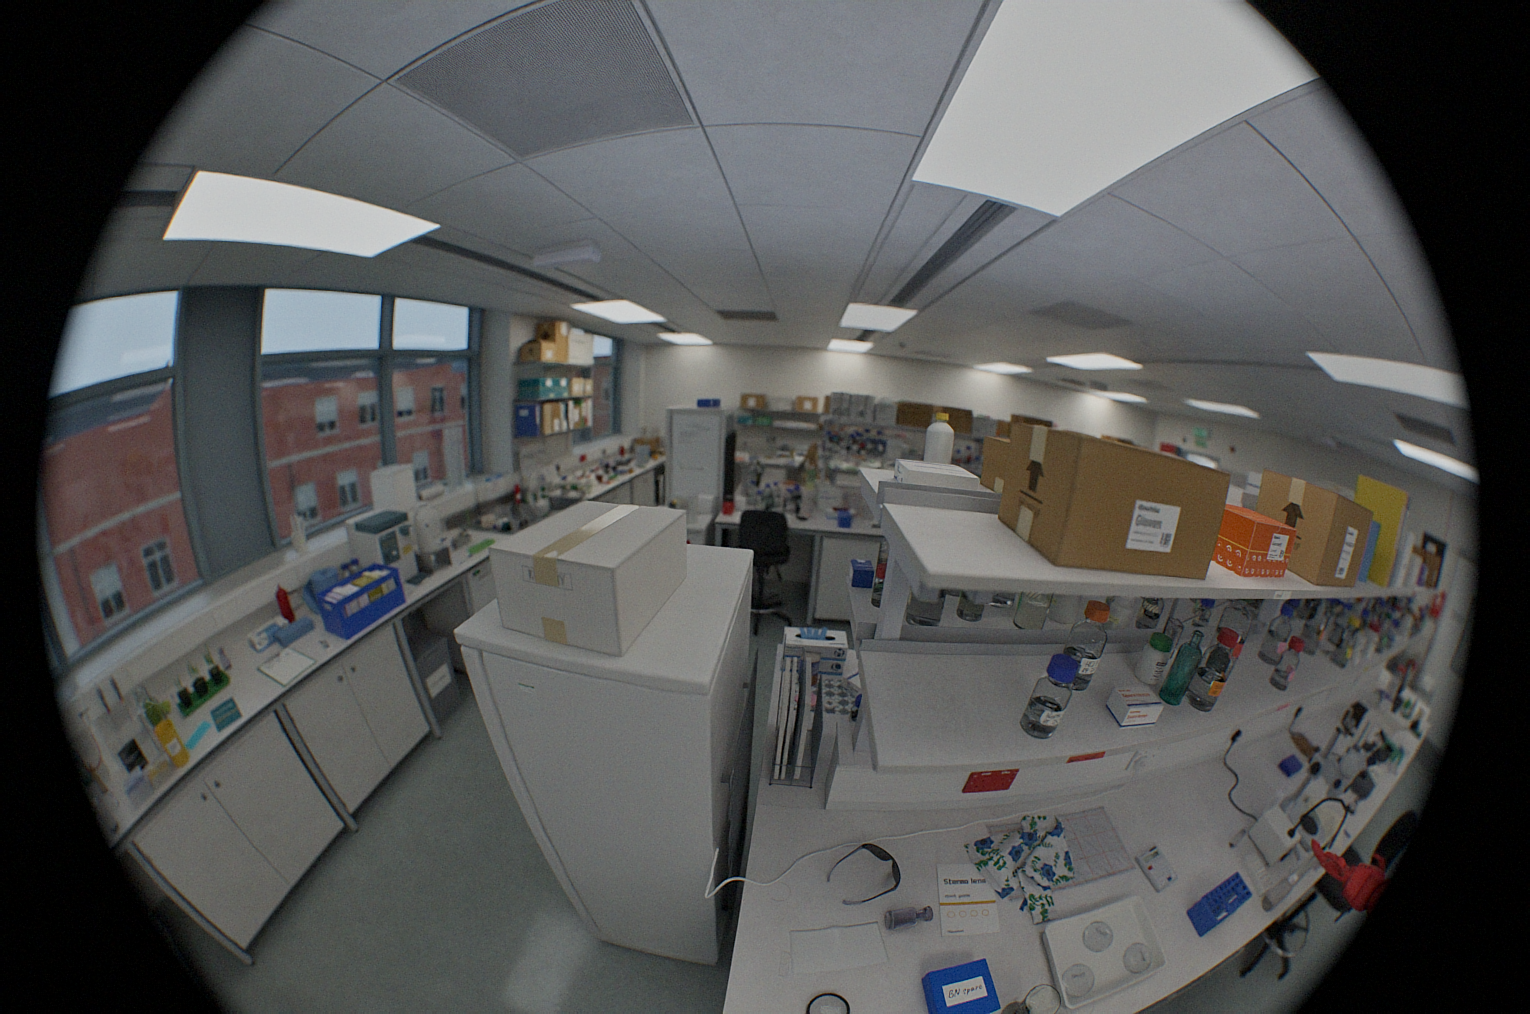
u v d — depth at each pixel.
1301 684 0.500
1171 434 5.588
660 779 0.723
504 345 3.401
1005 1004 0.421
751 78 0.632
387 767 1.546
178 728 0.472
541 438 4.212
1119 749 0.533
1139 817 0.794
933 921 0.669
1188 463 0.422
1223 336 1.330
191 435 0.870
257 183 0.360
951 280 2.085
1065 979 0.424
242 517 1.309
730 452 4.185
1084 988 0.381
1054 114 0.524
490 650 0.677
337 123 0.371
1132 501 0.457
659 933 1.014
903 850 0.880
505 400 3.560
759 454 7.146
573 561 0.638
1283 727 0.825
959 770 0.564
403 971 0.677
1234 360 1.572
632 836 0.805
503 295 2.627
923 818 0.975
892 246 1.724
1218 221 0.552
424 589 1.987
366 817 1.302
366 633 1.500
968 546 0.569
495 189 1.043
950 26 0.368
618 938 1.091
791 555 4.312
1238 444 3.904
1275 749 0.767
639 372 6.811
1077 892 0.640
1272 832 0.424
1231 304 0.964
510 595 0.684
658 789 0.734
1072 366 4.003
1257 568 0.462
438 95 0.468
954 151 0.831
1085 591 0.459
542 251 1.745
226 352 0.999
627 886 0.905
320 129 0.356
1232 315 1.049
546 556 0.645
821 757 1.221
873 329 4.446
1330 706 0.761
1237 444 3.927
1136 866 0.642
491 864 1.351
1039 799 0.970
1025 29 0.307
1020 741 0.593
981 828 0.913
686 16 0.415
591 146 0.897
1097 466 0.456
